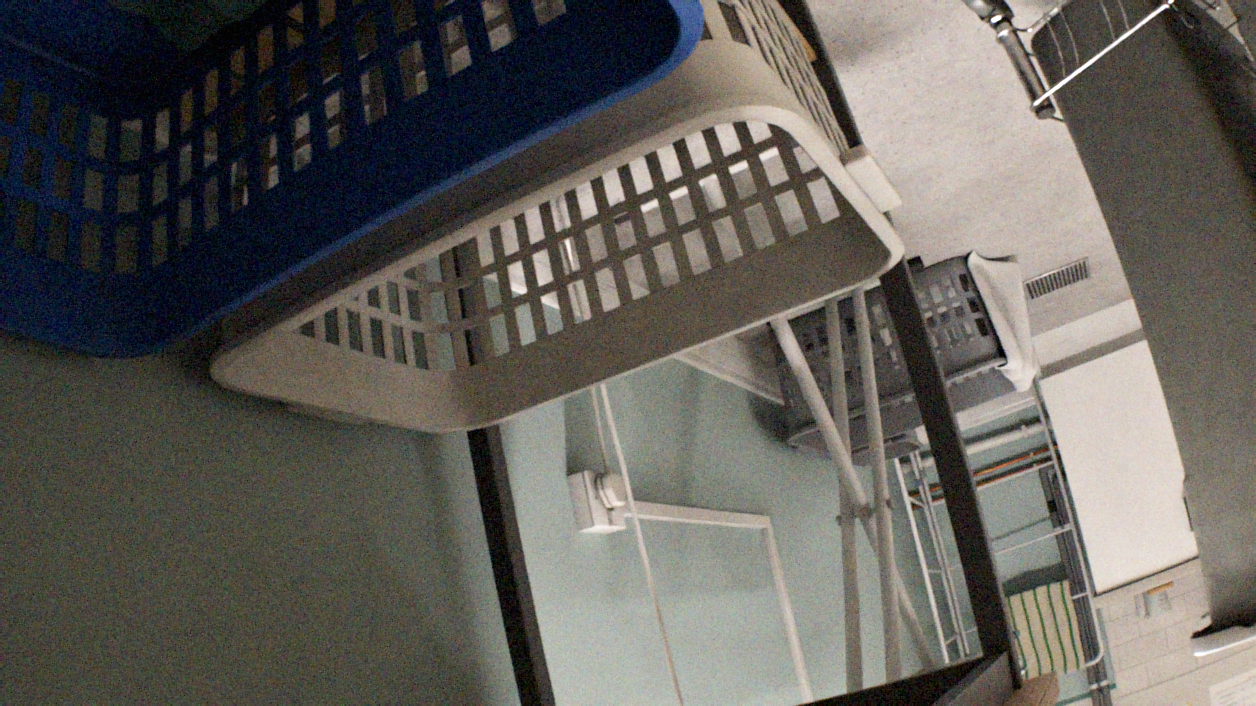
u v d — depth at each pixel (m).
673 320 1.011
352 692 0.893
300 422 0.976
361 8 0.664
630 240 1.680
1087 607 3.080
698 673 1.558
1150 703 2.903
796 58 0.839
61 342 0.666
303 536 0.920
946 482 0.873
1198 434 0.870
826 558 2.381
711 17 0.641
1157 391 2.631
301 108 0.675
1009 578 3.291
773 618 1.933
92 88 0.749
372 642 0.948
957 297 2.053
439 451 1.174
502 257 1.127
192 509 0.804
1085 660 3.041
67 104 0.797
